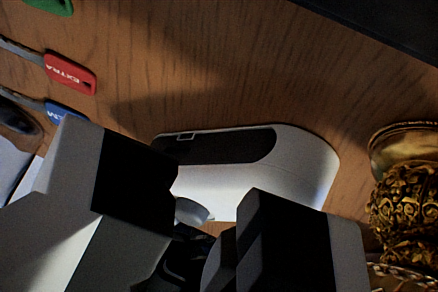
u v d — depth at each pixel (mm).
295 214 110
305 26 279
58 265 92
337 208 391
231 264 113
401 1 230
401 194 294
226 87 336
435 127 295
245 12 286
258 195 110
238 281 105
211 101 352
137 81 364
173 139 387
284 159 332
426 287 267
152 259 98
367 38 270
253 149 342
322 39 281
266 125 346
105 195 97
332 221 112
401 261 293
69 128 102
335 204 388
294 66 302
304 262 104
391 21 240
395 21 239
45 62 381
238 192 344
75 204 93
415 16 233
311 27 278
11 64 405
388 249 299
